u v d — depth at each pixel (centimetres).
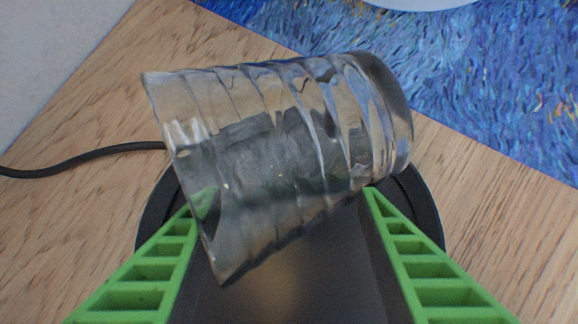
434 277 10.1
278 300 21.9
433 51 26.9
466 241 22.9
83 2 29.8
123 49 31.8
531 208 23.0
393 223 11.6
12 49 27.3
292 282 22.1
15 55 27.6
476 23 27.0
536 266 21.9
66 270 26.3
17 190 28.9
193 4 32.2
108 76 31.1
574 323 20.7
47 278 26.3
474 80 25.7
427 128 25.6
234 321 21.9
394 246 10.5
